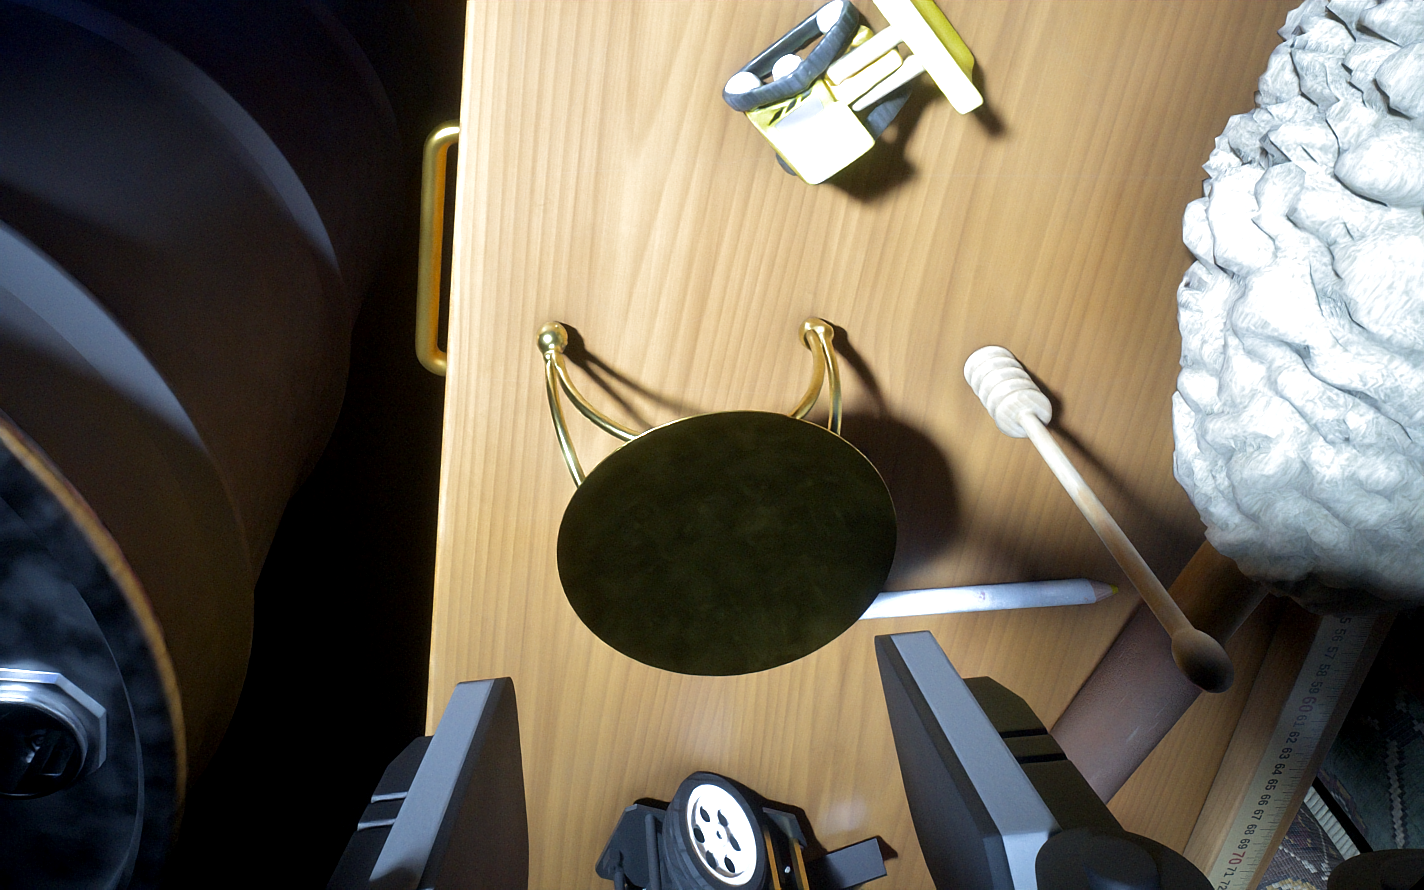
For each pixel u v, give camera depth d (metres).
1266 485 0.230
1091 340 0.300
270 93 0.712
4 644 0.402
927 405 0.306
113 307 0.436
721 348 0.296
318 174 0.720
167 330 0.466
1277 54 0.228
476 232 0.280
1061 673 0.347
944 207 0.283
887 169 0.278
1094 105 0.273
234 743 1.206
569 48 0.263
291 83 0.754
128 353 0.418
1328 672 0.333
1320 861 0.435
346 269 0.741
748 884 0.324
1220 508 0.253
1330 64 0.211
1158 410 0.310
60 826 0.439
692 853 0.326
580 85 0.266
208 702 0.464
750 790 0.362
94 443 0.390
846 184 0.279
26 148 0.469
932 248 0.287
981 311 0.295
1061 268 0.291
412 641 1.535
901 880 0.381
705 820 0.357
